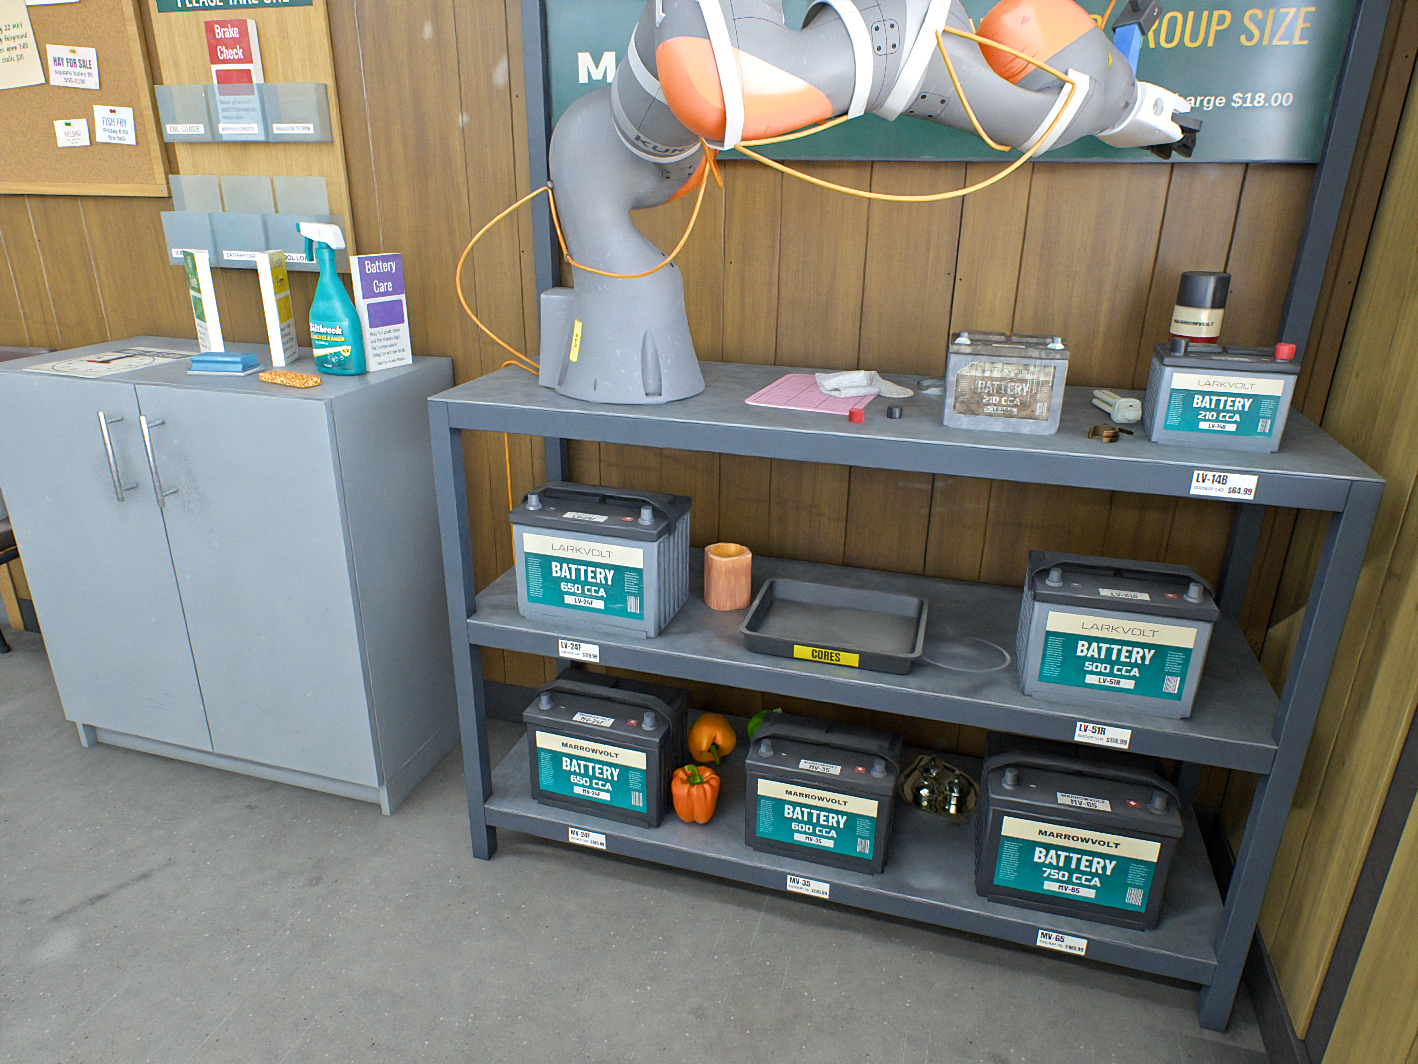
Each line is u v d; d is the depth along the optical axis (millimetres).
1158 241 1453
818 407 1377
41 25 1887
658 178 1315
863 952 1545
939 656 1453
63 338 2175
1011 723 1330
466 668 1592
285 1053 1360
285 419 1566
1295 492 1116
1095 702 1313
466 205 1766
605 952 1540
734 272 1662
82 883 1677
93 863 1726
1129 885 1405
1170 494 1159
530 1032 1396
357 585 1673
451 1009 1433
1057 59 1010
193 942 1552
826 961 1527
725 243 1648
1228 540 1575
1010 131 1041
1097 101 1025
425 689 1933
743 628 1450
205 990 1462
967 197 1509
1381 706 1164
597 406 1384
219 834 1804
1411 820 1061
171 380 1662
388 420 1705
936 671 1409
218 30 1747
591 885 1684
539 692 1694
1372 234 1360
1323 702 1338
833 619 1561
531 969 1506
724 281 1672
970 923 1471
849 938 1573
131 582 1814
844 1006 1445
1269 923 1441
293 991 1462
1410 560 1134
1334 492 1104
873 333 1627
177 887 1670
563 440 1847
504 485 1960
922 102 1021
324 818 1851
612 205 1330
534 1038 1387
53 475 1774
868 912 1629
